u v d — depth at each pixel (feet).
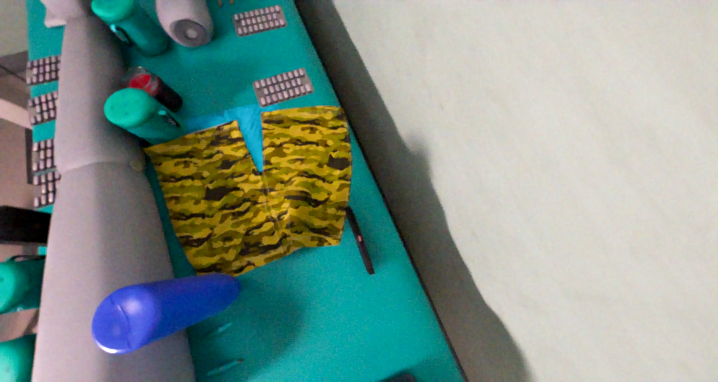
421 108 1.538
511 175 1.015
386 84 1.940
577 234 0.826
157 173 1.649
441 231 2.001
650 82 0.523
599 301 0.842
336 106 1.863
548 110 0.760
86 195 1.248
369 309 1.443
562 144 0.758
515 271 1.239
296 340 1.393
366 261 1.343
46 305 1.061
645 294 0.692
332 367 1.358
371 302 1.453
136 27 1.695
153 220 1.406
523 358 1.497
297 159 1.688
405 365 1.367
